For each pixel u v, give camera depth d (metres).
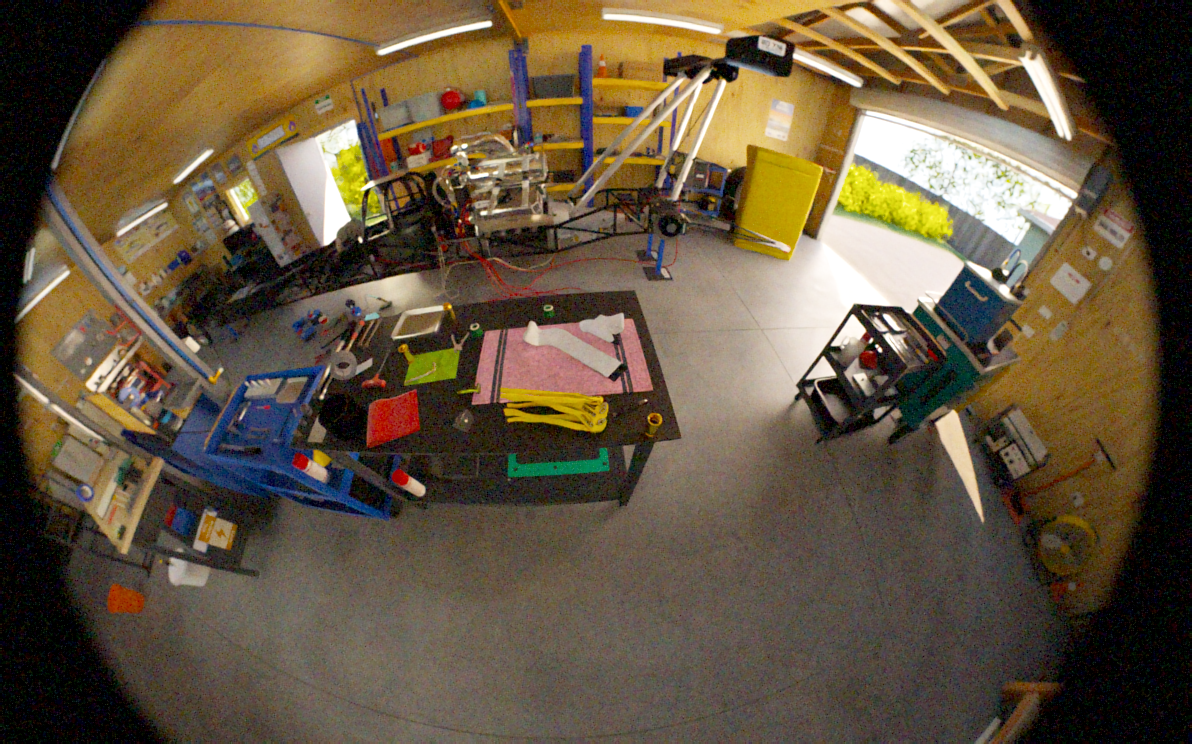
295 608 0.817
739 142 3.181
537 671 0.840
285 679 0.527
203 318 2.810
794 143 3.069
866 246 3.979
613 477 1.269
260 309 2.216
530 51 2.190
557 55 2.267
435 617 0.966
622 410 0.703
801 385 1.629
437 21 1.246
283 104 1.560
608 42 2.165
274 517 1.138
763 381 1.871
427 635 0.900
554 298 1.016
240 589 0.761
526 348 0.853
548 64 2.349
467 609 1.014
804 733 0.485
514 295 2.536
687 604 1.032
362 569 1.063
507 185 1.935
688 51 2.219
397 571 1.092
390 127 2.367
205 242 2.592
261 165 2.215
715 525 1.278
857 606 0.845
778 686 0.686
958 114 0.834
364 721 0.526
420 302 2.562
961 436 1.351
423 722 0.599
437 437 0.665
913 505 1.119
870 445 1.460
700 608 1.012
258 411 0.793
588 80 2.240
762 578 1.064
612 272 2.761
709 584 1.084
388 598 0.989
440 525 1.284
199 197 1.980
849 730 0.416
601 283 2.635
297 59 0.881
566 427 0.688
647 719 0.676
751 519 1.276
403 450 0.636
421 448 0.643
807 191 2.383
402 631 0.890
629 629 0.974
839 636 0.771
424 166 2.754
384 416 0.683
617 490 1.228
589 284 2.626
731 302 2.465
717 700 0.699
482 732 0.613
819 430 1.453
